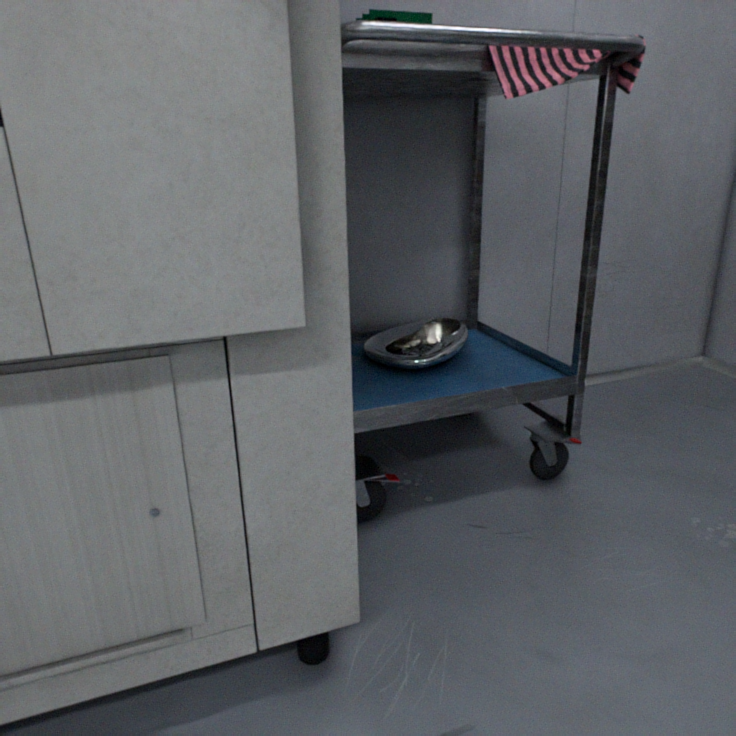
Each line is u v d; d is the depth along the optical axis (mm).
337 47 619
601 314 1926
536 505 1308
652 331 2024
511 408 1800
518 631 968
